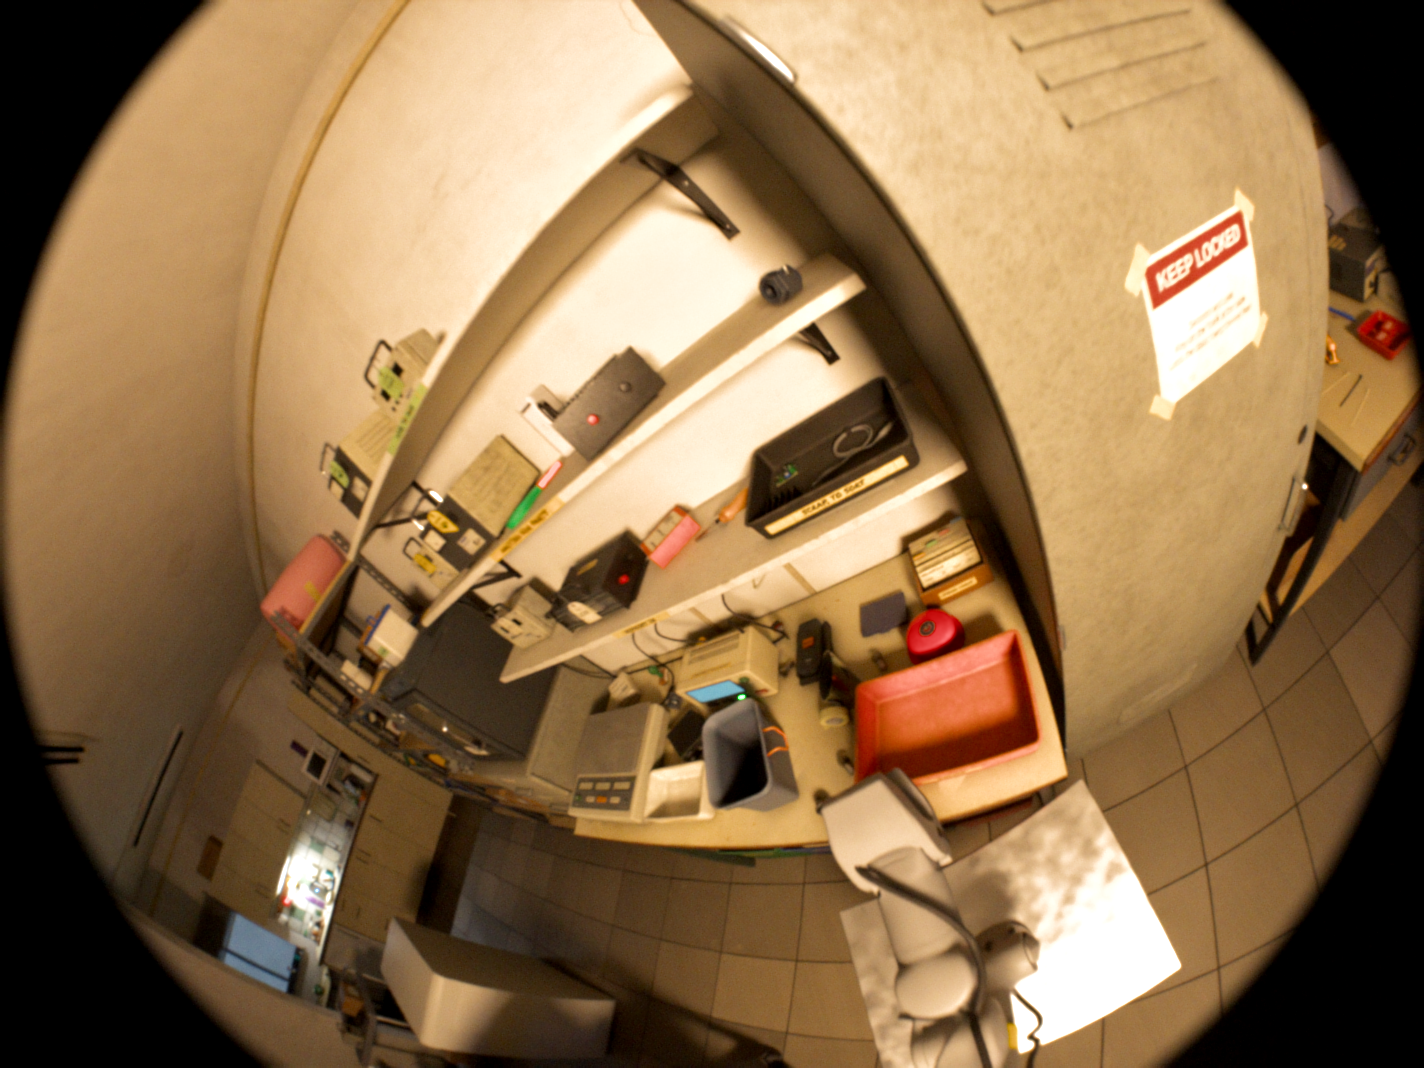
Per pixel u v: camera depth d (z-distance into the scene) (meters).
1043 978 0.161
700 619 1.178
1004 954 0.190
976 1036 0.075
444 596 0.881
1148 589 0.348
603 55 0.390
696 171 0.532
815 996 0.696
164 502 0.618
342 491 0.718
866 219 0.285
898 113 0.154
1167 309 0.169
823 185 0.335
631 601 0.840
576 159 0.522
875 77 0.141
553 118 0.468
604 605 0.845
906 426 0.540
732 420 0.808
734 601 1.125
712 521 0.847
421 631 0.990
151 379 0.360
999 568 0.730
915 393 0.663
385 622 0.938
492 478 0.786
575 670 1.306
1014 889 0.308
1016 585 0.952
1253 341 0.136
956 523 0.787
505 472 0.820
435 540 0.757
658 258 0.632
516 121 0.466
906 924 0.205
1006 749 0.492
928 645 0.689
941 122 0.151
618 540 0.907
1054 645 0.484
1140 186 0.122
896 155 0.173
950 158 0.165
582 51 0.382
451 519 0.717
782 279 0.450
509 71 0.393
